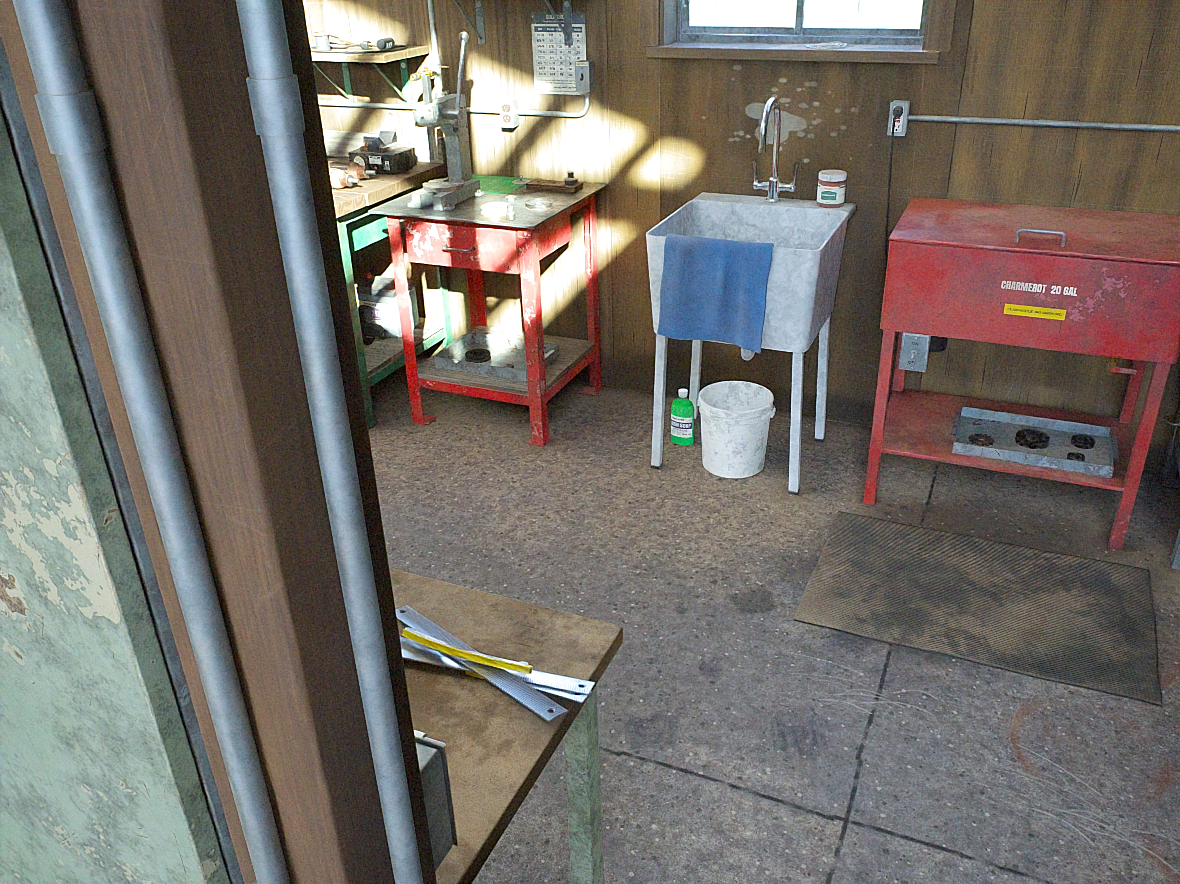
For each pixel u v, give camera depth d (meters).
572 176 3.628
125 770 0.663
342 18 3.879
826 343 3.486
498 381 3.696
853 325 3.592
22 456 0.548
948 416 3.354
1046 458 3.011
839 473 3.453
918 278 2.863
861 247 3.456
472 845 1.061
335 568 0.524
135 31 0.370
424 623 1.389
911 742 2.317
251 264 0.430
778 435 3.720
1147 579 2.842
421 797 0.657
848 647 2.625
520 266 3.381
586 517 3.239
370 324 4.004
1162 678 2.487
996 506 3.232
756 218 3.423
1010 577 2.869
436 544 3.120
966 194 3.241
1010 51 3.011
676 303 3.127
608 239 3.837
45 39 0.366
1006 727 2.352
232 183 0.412
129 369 0.428
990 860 2.022
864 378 3.665
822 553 3.003
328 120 4.115
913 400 3.473
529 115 3.741
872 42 3.282
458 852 1.053
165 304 0.428
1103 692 2.446
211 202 0.403
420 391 4.164
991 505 3.239
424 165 3.929
